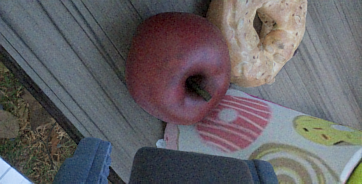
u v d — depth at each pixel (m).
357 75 0.536
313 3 0.478
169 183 0.111
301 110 0.499
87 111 0.368
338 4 0.498
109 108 0.378
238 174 0.121
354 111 0.546
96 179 0.170
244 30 0.395
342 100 0.531
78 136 0.375
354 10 0.513
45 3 0.336
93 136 0.375
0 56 0.338
